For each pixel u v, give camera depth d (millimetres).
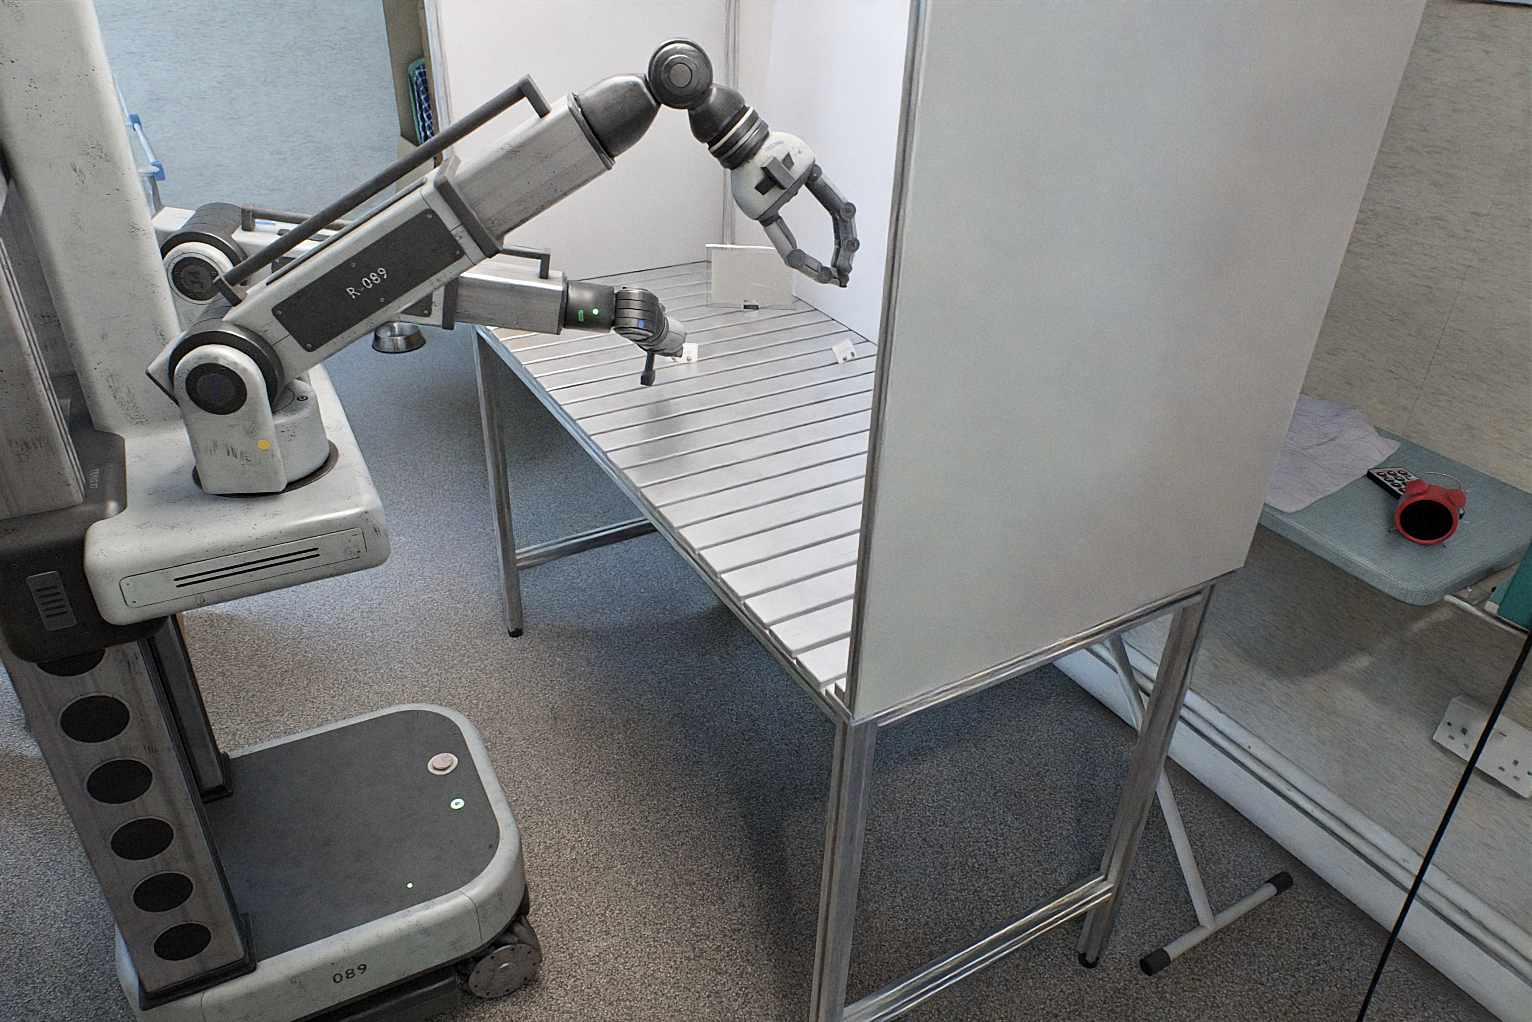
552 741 2200
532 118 1046
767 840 1996
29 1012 1661
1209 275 1048
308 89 3955
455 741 1825
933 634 1093
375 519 1128
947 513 1015
